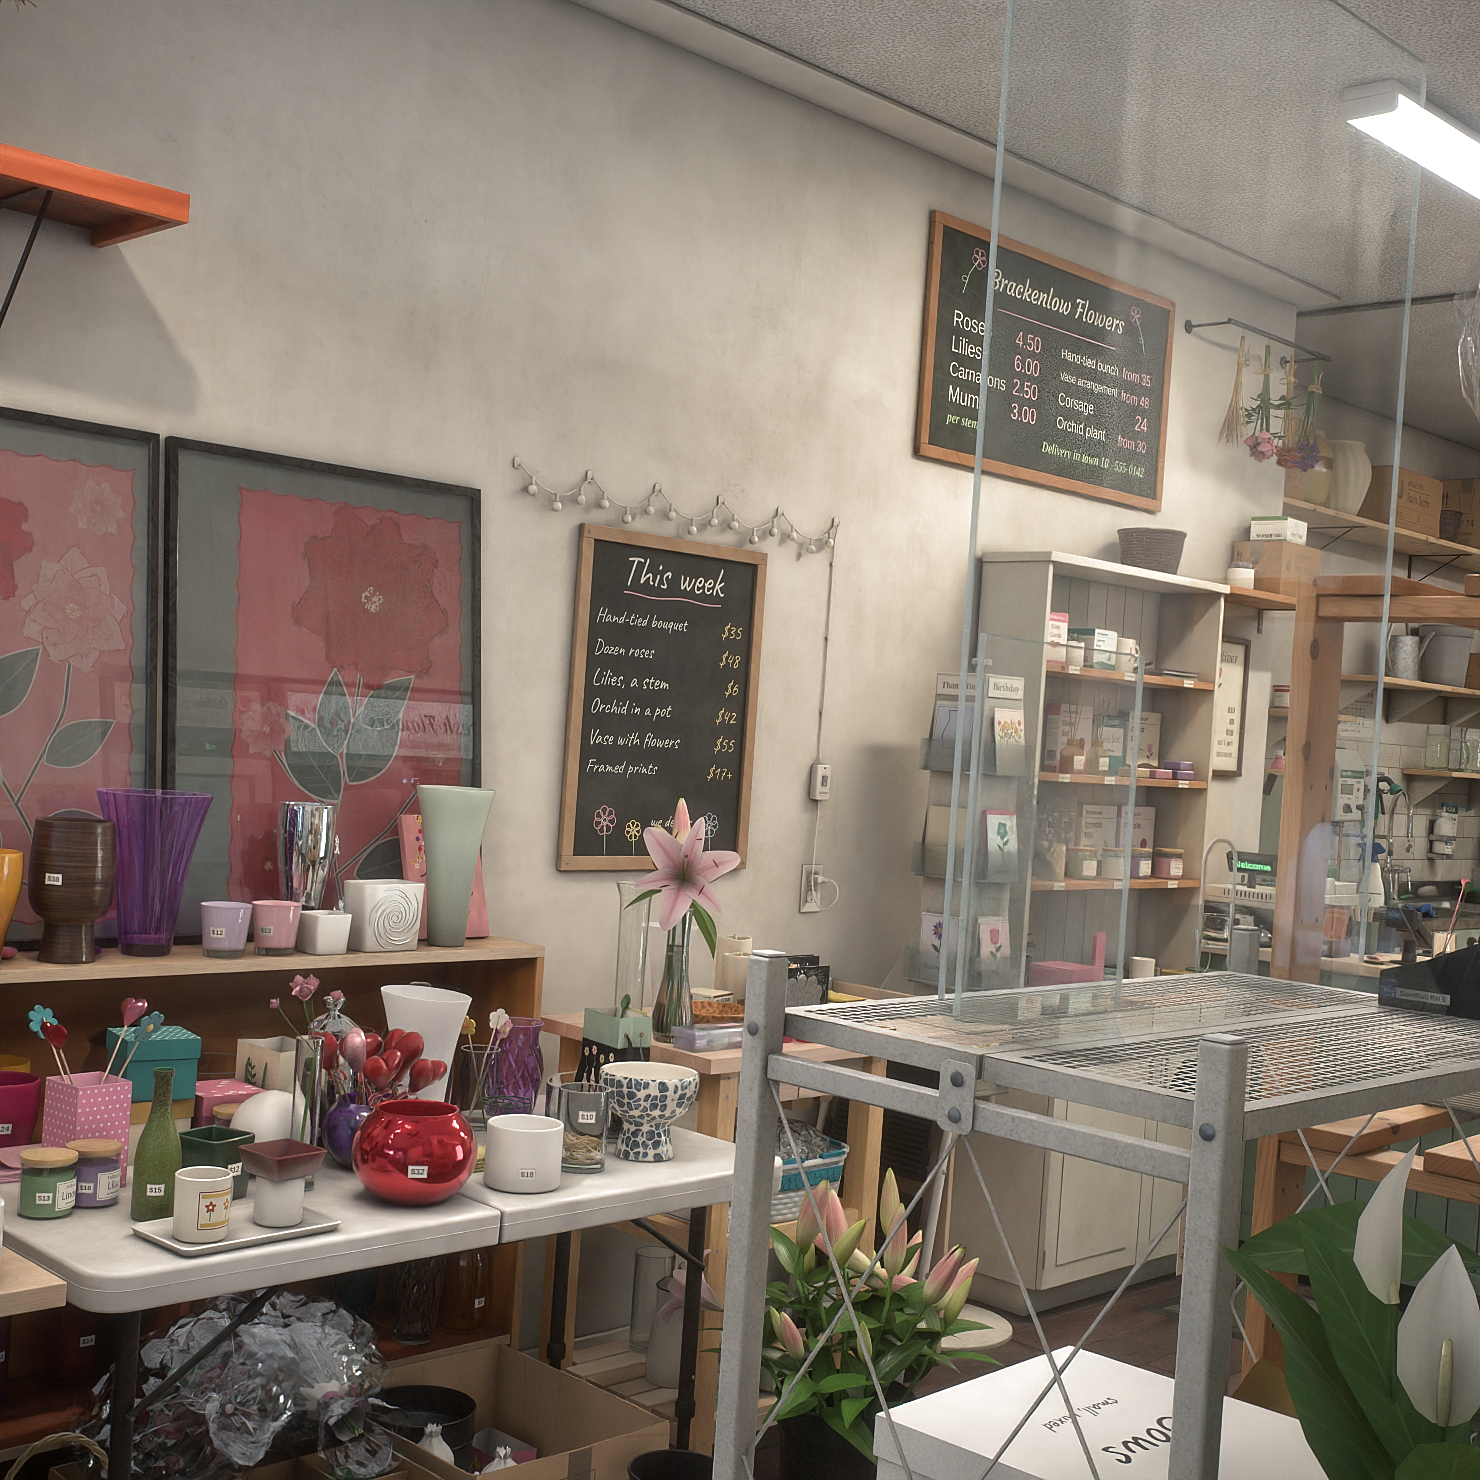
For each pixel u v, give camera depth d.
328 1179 2.767
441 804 3.434
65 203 3.022
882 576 4.685
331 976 3.583
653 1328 3.645
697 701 4.245
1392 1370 0.953
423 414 3.687
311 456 3.514
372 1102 2.901
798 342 4.426
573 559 3.976
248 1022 3.461
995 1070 1.199
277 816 3.333
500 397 3.818
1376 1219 0.953
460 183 3.720
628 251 4.038
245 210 3.391
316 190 3.491
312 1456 2.911
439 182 3.684
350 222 3.547
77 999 3.223
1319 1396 0.934
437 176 3.680
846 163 4.510
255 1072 2.983
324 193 3.504
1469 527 8.138
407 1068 2.872
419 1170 2.600
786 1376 3.058
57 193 2.963
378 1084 2.789
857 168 4.539
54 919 2.937
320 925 3.231
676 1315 3.621
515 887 3.913
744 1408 1.317
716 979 4.013
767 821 4.439
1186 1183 1.075
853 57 4.136
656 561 4.134
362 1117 2.800
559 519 3.944
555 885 3.990
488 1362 3.389
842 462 4.557
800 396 4.441
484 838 3.849
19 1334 3.182
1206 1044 1.065
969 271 4.843
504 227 3.802
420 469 3.689
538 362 3.882
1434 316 6.110
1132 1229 4.999
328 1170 2.820
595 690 4.029
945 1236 4.352
